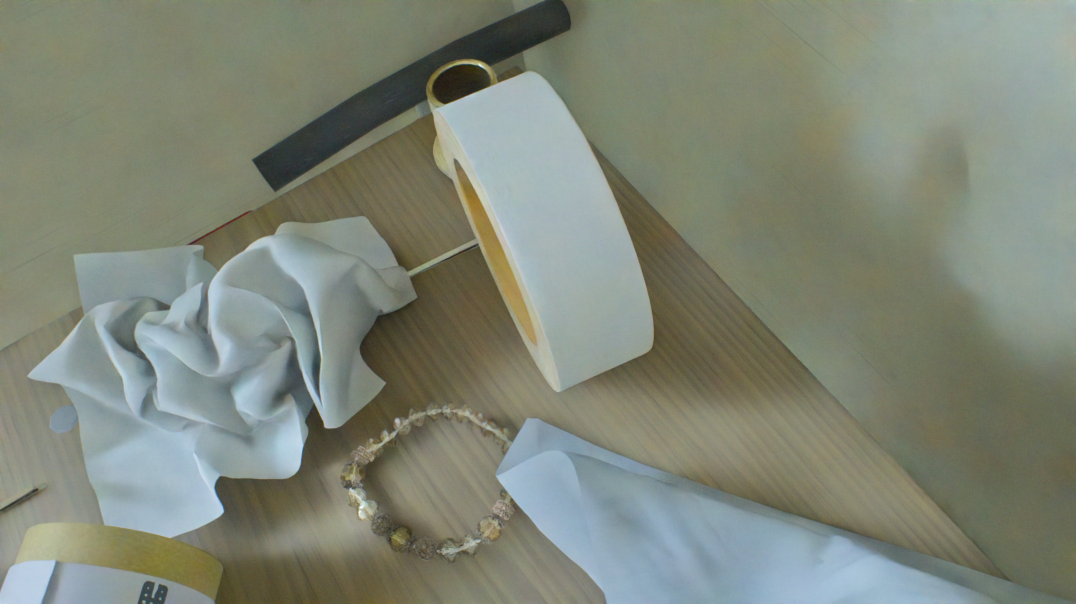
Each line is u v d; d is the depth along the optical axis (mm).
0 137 670
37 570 302
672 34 618
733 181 656
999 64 387
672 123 692
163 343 374
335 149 674
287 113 794
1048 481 519
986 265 465
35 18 625
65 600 296
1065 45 354
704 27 577
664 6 607
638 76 699
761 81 554
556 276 306
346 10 755
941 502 645
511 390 391
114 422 400
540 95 322
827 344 666
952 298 505
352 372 400
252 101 766
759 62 545
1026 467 531
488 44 690
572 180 306
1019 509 562
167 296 425
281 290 379
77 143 706
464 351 404
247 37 722
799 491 353
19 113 665
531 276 304
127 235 792
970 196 447
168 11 673
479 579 351
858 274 577
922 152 461
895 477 351
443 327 412
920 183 475
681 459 366
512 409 387
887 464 354
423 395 395
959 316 508
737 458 363
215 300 363
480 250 431
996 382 511
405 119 874
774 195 615
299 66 768
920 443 625
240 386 386
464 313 414
